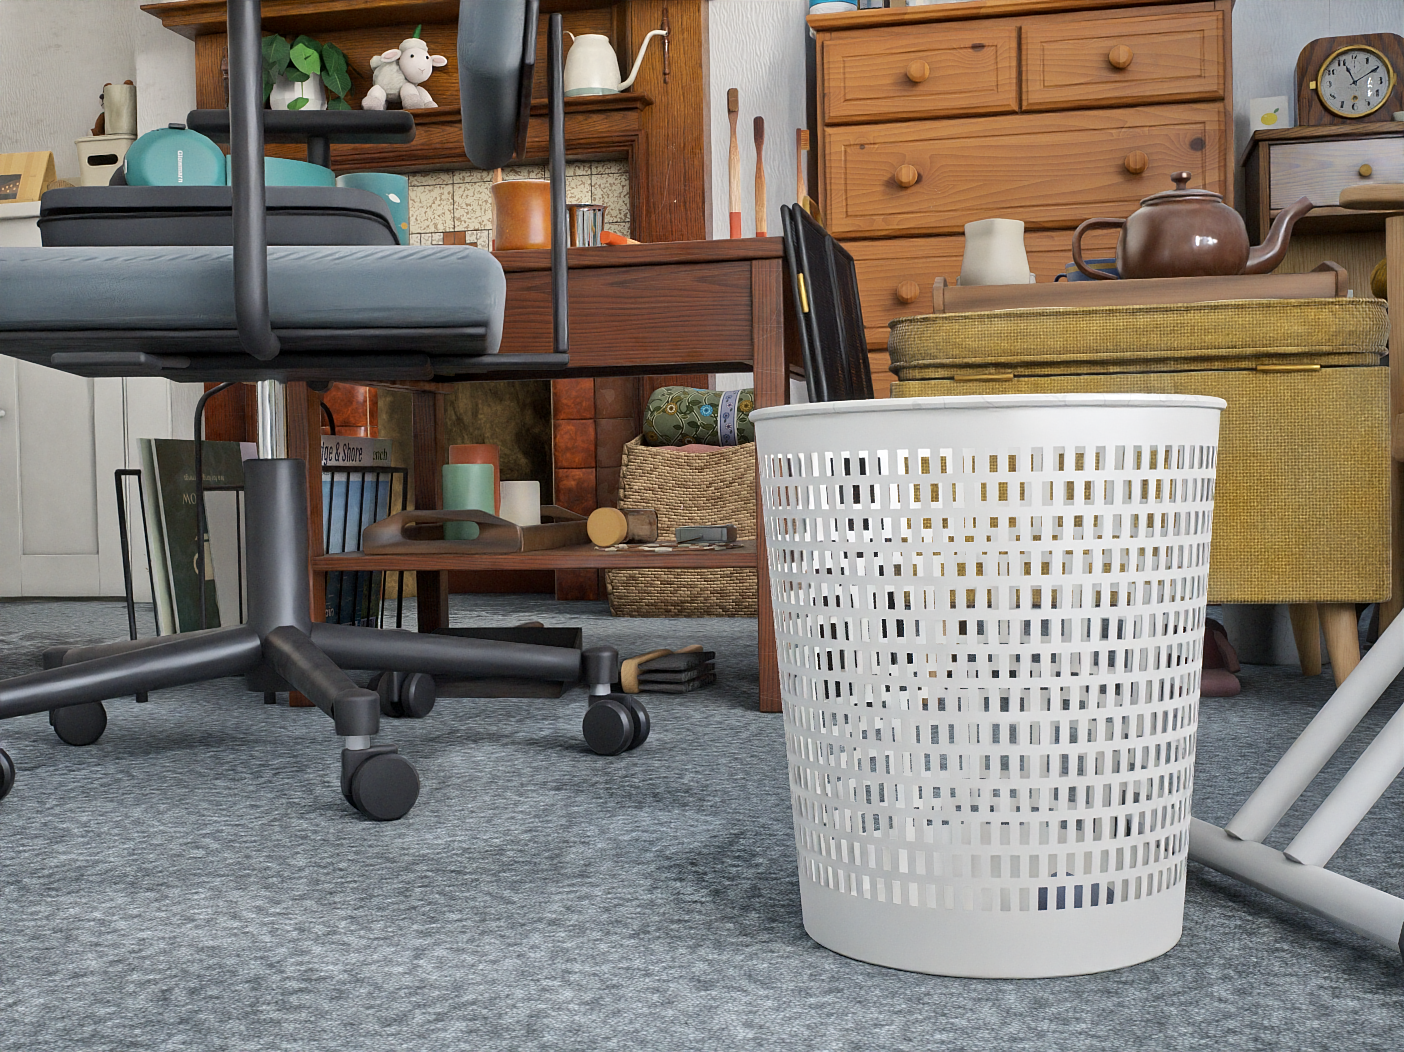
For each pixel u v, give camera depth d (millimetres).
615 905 960
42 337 1250
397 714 1778
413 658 1481
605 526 2014
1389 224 2104
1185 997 768
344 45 3647
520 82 1404
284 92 3545
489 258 1276
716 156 3483
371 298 1257
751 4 3455
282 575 1457
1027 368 1726
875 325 3201
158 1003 789
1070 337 1703
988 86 3137
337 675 1284
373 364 1404
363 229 1307
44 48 4092
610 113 3421
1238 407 1675
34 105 4103
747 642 2549
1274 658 2096
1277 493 1670
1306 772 957
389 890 1006
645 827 1178
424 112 3468
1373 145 3142
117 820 1239
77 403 3830
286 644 1399
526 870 1052
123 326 1255
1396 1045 697
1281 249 1777
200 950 880
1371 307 1656
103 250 1242
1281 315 1658
